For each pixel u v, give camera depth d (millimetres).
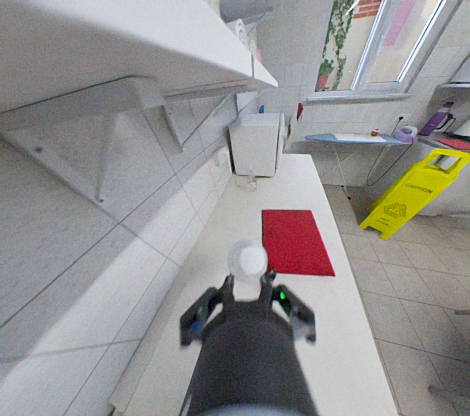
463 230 1266
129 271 274
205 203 585
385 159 1573
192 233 506
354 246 1279
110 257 236
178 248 431
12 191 134
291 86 1363
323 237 489
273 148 693
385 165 1567
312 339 103
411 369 677
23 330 146
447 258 1087
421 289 947
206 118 306
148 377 263
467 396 589
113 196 233
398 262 1115
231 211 644
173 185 384
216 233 552
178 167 396
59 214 170
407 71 1078
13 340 140
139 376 264
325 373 247
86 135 188
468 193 1127
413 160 1224
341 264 408
